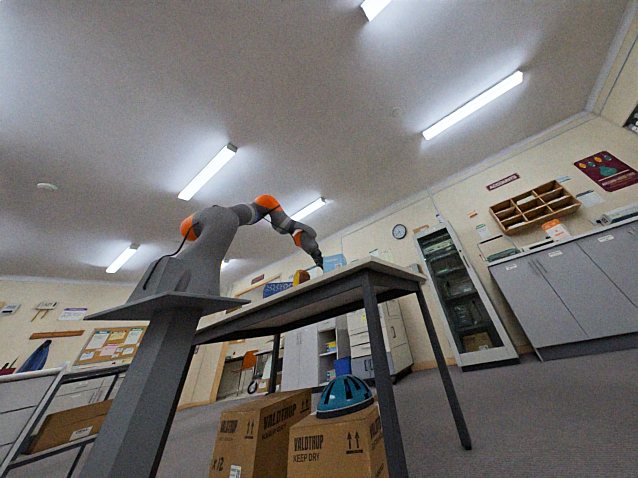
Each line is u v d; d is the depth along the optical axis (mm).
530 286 1995
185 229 854
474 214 3167
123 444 473
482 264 2788
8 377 1115
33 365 3304
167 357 597
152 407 536
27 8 1272
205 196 2896
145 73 1646
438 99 2368
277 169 2752
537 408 1038
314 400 2346
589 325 1681
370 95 2167
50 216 2639
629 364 1288
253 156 2504
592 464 640
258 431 918
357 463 676
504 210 2704
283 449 952
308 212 3562
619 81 2407
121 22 1397
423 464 828
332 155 2742
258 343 6305
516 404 1130
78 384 3393
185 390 4606
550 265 1989
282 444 958
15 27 1324
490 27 1867
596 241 1895
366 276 795
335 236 4620
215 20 1479
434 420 1175
